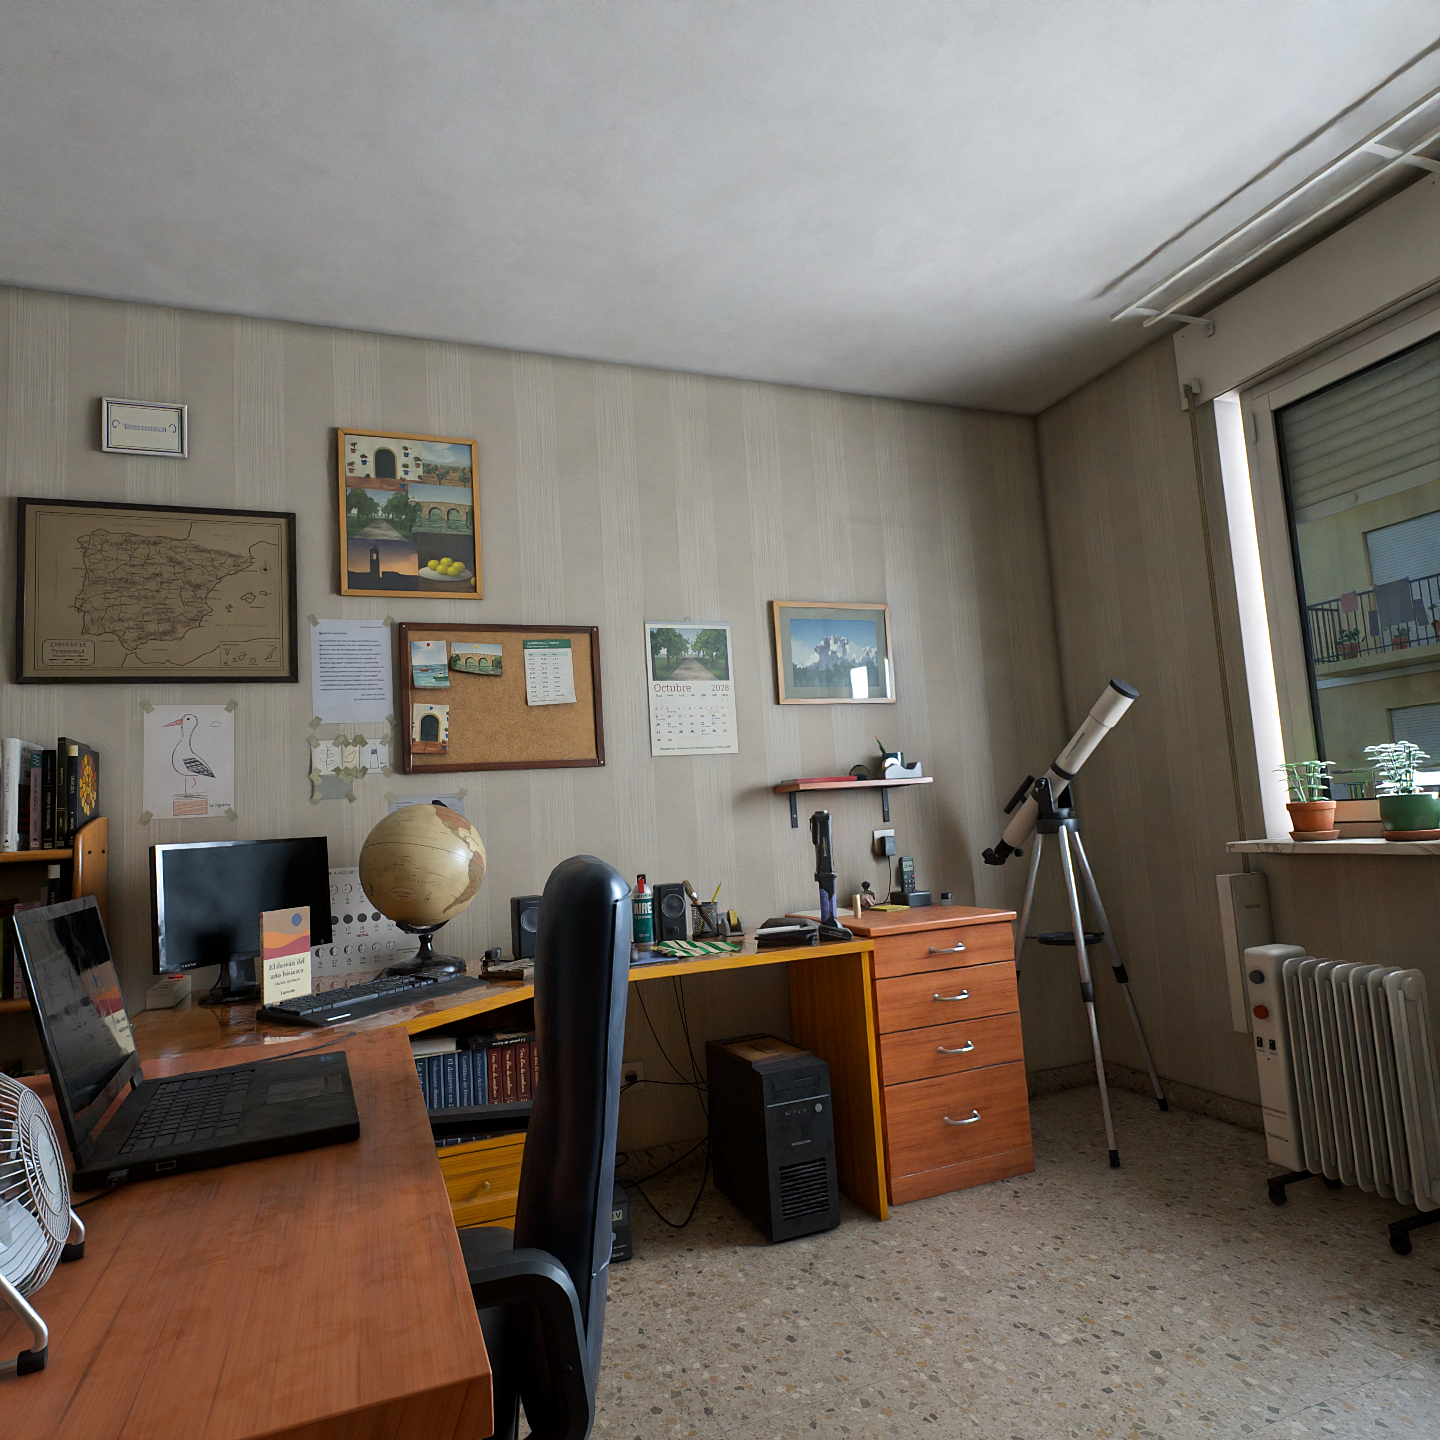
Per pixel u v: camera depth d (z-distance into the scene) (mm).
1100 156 2229
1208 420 2963
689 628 3056
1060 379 3402
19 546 2386
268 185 2150
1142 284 2801
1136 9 1818
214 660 2526
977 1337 1844
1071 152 2209
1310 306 2616
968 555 3513
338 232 2331
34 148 1994
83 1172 870
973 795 3392
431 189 2197
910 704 3339
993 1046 2646
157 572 2500
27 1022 2290
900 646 3353
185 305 2600
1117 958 3075
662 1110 2838
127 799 2423
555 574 2916
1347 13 1859
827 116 2046
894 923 2606
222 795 2504
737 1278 2142
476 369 2901
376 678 2684
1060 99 2039
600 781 2890
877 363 3192
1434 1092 2115
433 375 2850
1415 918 2412
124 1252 733
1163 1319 1866
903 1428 1587
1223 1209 2336
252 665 2559
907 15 1798
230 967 2171
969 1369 1741
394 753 2678
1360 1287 1938
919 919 2663
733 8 1758
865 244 2517
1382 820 2379
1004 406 3604
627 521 3025
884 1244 2263
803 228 2431
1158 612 3163
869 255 2568
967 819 3370
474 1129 1325
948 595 3457
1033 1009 3377
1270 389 2815
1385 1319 1818
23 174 2067
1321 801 2630
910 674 3355
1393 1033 2105
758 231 2432
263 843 2253
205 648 2522
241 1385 541
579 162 2139
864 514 3364
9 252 2328
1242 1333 1801
